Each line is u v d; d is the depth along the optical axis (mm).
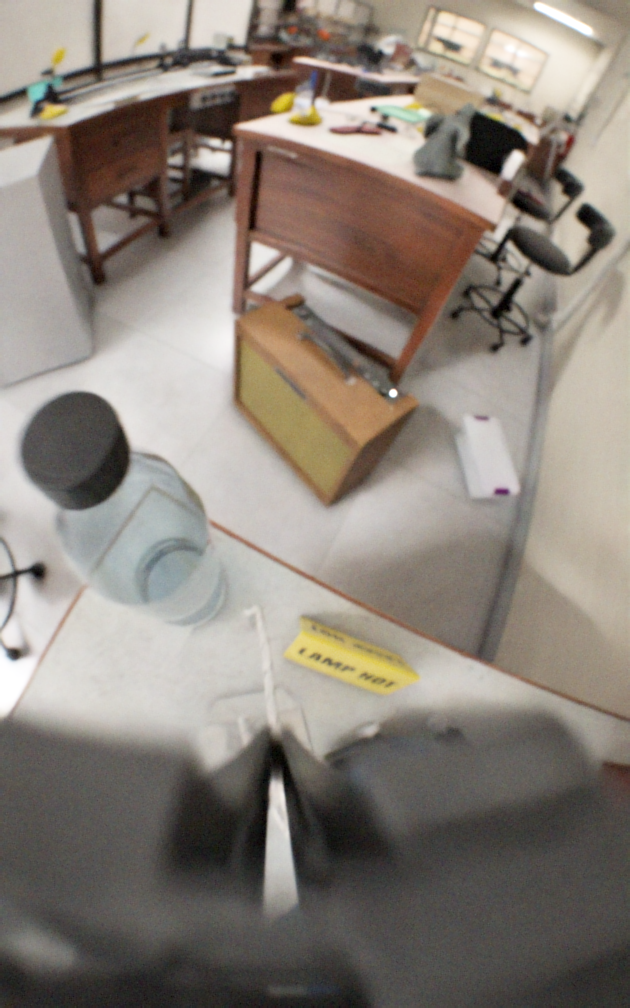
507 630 1183
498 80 5337
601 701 641
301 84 4625
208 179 2035
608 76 2522
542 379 1924
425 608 1295
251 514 1310
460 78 4587
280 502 1350
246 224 1251
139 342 1514
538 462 1564
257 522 1303
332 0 3738
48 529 1124
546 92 5045
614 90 2146
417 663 365
